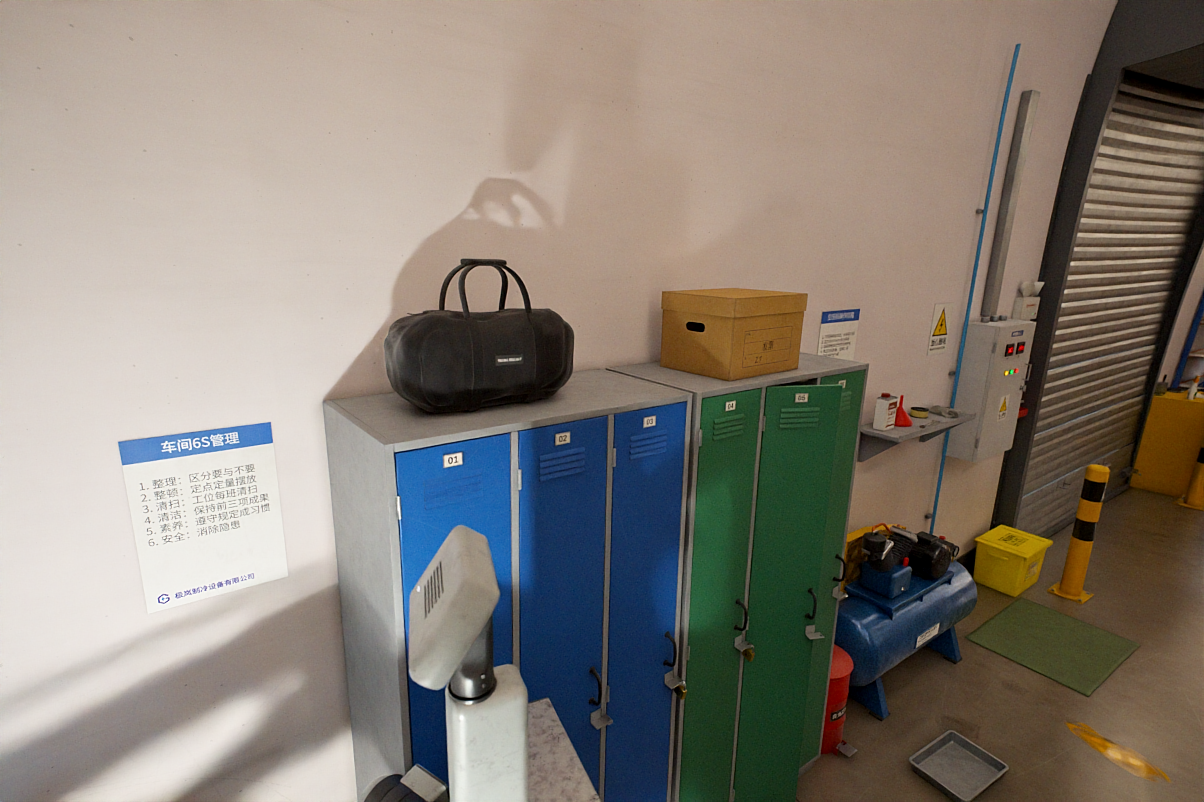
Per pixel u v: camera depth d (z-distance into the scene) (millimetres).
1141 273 5418
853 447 2490
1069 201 4200
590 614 1812
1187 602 4435
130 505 1480
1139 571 4802
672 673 2095
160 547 1534
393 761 1608
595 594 1807
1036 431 4736
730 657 2285
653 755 2131
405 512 1397
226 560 1628
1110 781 2944
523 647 1687
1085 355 5048
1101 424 5599
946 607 3451
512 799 966
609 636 1880
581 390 1874
